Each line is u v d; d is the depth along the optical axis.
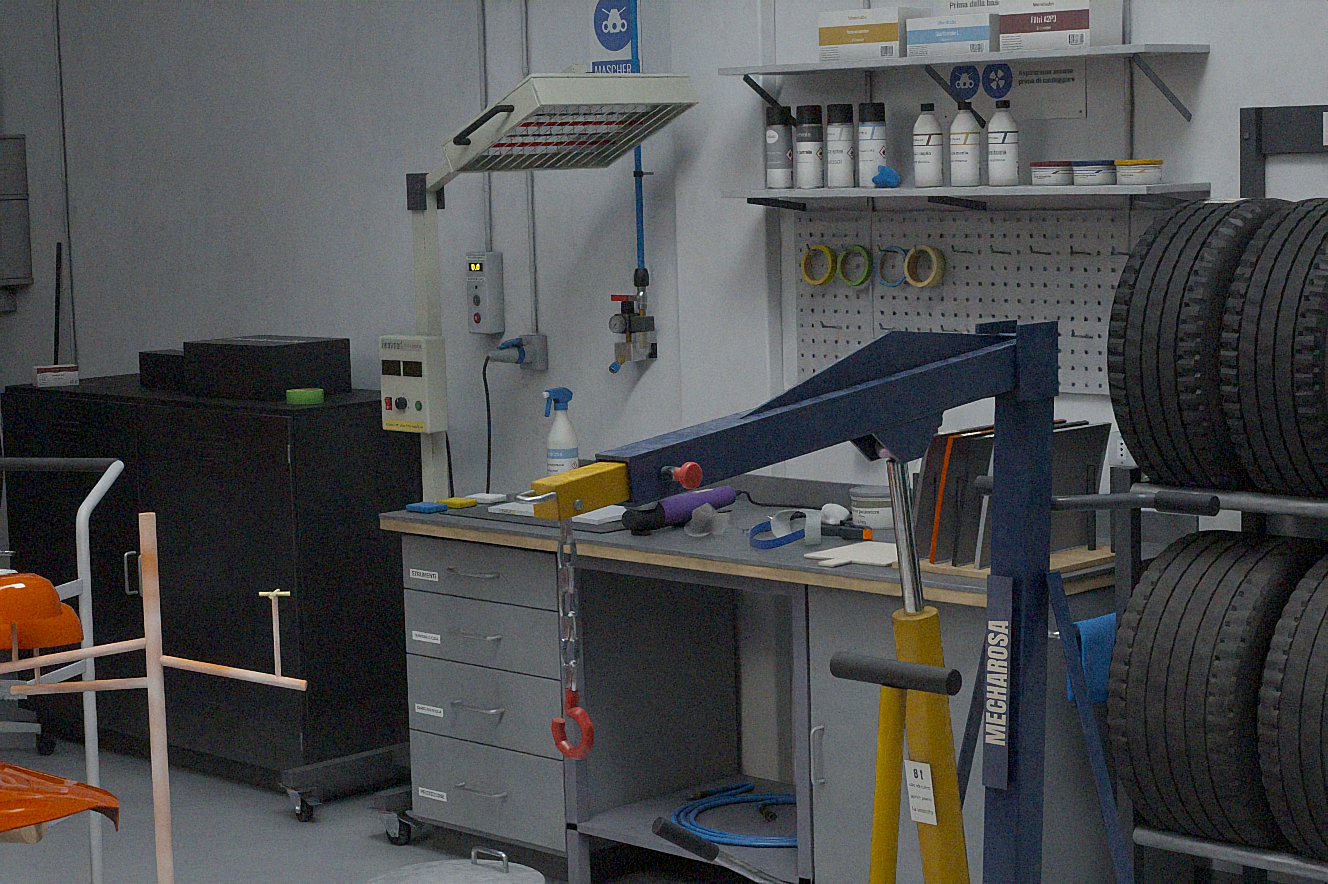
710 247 6.752
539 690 6.415
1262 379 4.961
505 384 7.458
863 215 6.436
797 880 5.861
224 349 7.591
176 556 7.661
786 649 6.766
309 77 7.949
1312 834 5.053
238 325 8.332
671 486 3.559
